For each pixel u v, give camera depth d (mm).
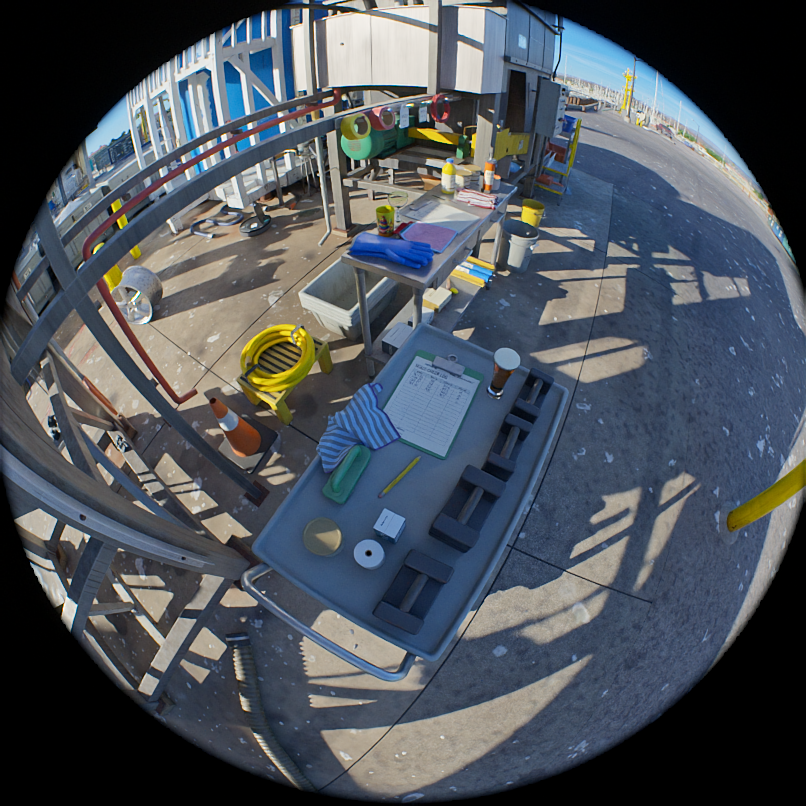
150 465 1727
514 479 924
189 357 2176
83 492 481
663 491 1645
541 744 868
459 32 887
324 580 775
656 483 1678
